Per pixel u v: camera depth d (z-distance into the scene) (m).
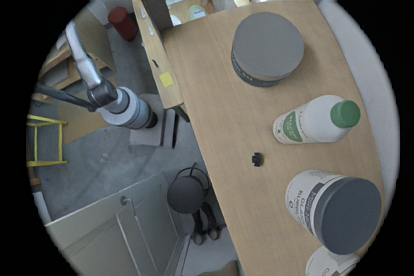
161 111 1.759
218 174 0.331
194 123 0.333
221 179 0.330
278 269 0.326
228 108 0.334
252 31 0.275
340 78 0.336
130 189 1.135
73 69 1.836
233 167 0.331
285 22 0.276
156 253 1.175
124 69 2.015
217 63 0.336
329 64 0.337
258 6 0.340
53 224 0.492
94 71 0.863
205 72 0.336
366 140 0.333
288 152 0.332
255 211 0.329
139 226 1.099
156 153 1.989
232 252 1.374
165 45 0.337
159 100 1.753
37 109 2.002
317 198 0.229
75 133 1.990
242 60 0.274
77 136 1.989
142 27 1.154
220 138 0.332
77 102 0.967
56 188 1.974
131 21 1.822
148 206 1.322
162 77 1.138
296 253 0.326
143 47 2.023
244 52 0.274
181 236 1.826
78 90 2.008
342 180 0.215
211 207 1.973
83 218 0.657
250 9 0.340
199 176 1.983
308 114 0.200
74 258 0.522
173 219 1.767
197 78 0.335
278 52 0.274
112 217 0.867
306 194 0.258
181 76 0.336
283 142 0.314
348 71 0.337
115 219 0.886
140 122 1.313
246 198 0.329
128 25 1.801
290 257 0.326
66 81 1.832
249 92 0.335
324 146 0.332
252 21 0.276
